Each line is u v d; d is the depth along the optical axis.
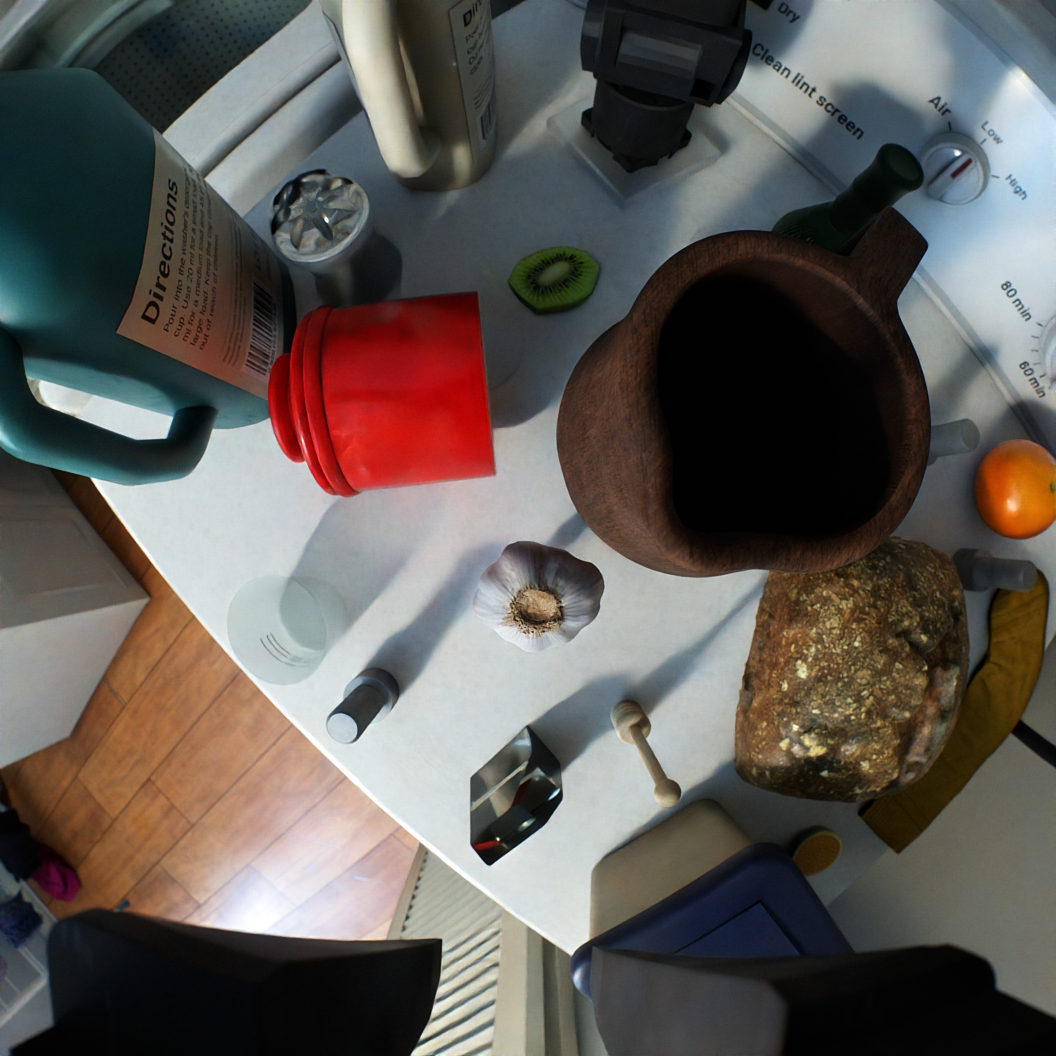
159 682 1.280
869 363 0.157
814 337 0.180
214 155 0.324
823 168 0.292
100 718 1.293
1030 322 0.247
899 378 0.143
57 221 0.120
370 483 0.256
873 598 0.238
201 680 1.274
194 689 1.275
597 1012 0.081
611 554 0.315
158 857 1.294
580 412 0.201
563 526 0.316
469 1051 0.415
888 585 0.239
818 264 0.141
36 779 1.314
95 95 0.123
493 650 0.319
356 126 0.318
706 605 0.313
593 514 0.222
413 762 0.322
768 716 0.265
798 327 0.184
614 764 0.317
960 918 0.277
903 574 0.242
